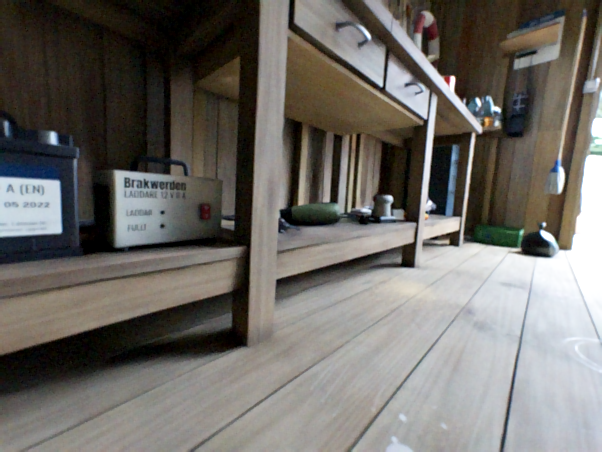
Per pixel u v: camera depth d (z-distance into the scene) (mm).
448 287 968
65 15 725
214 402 392
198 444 331
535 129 2066
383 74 839
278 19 497
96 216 468
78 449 320
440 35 2524
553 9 1993
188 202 483
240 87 518
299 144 1378
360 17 690
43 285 309
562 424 399
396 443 346
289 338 572
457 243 1825
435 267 1242
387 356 528
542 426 392
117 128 826
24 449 318
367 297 829
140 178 417
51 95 719
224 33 695
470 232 2366
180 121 831
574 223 1900
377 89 838
